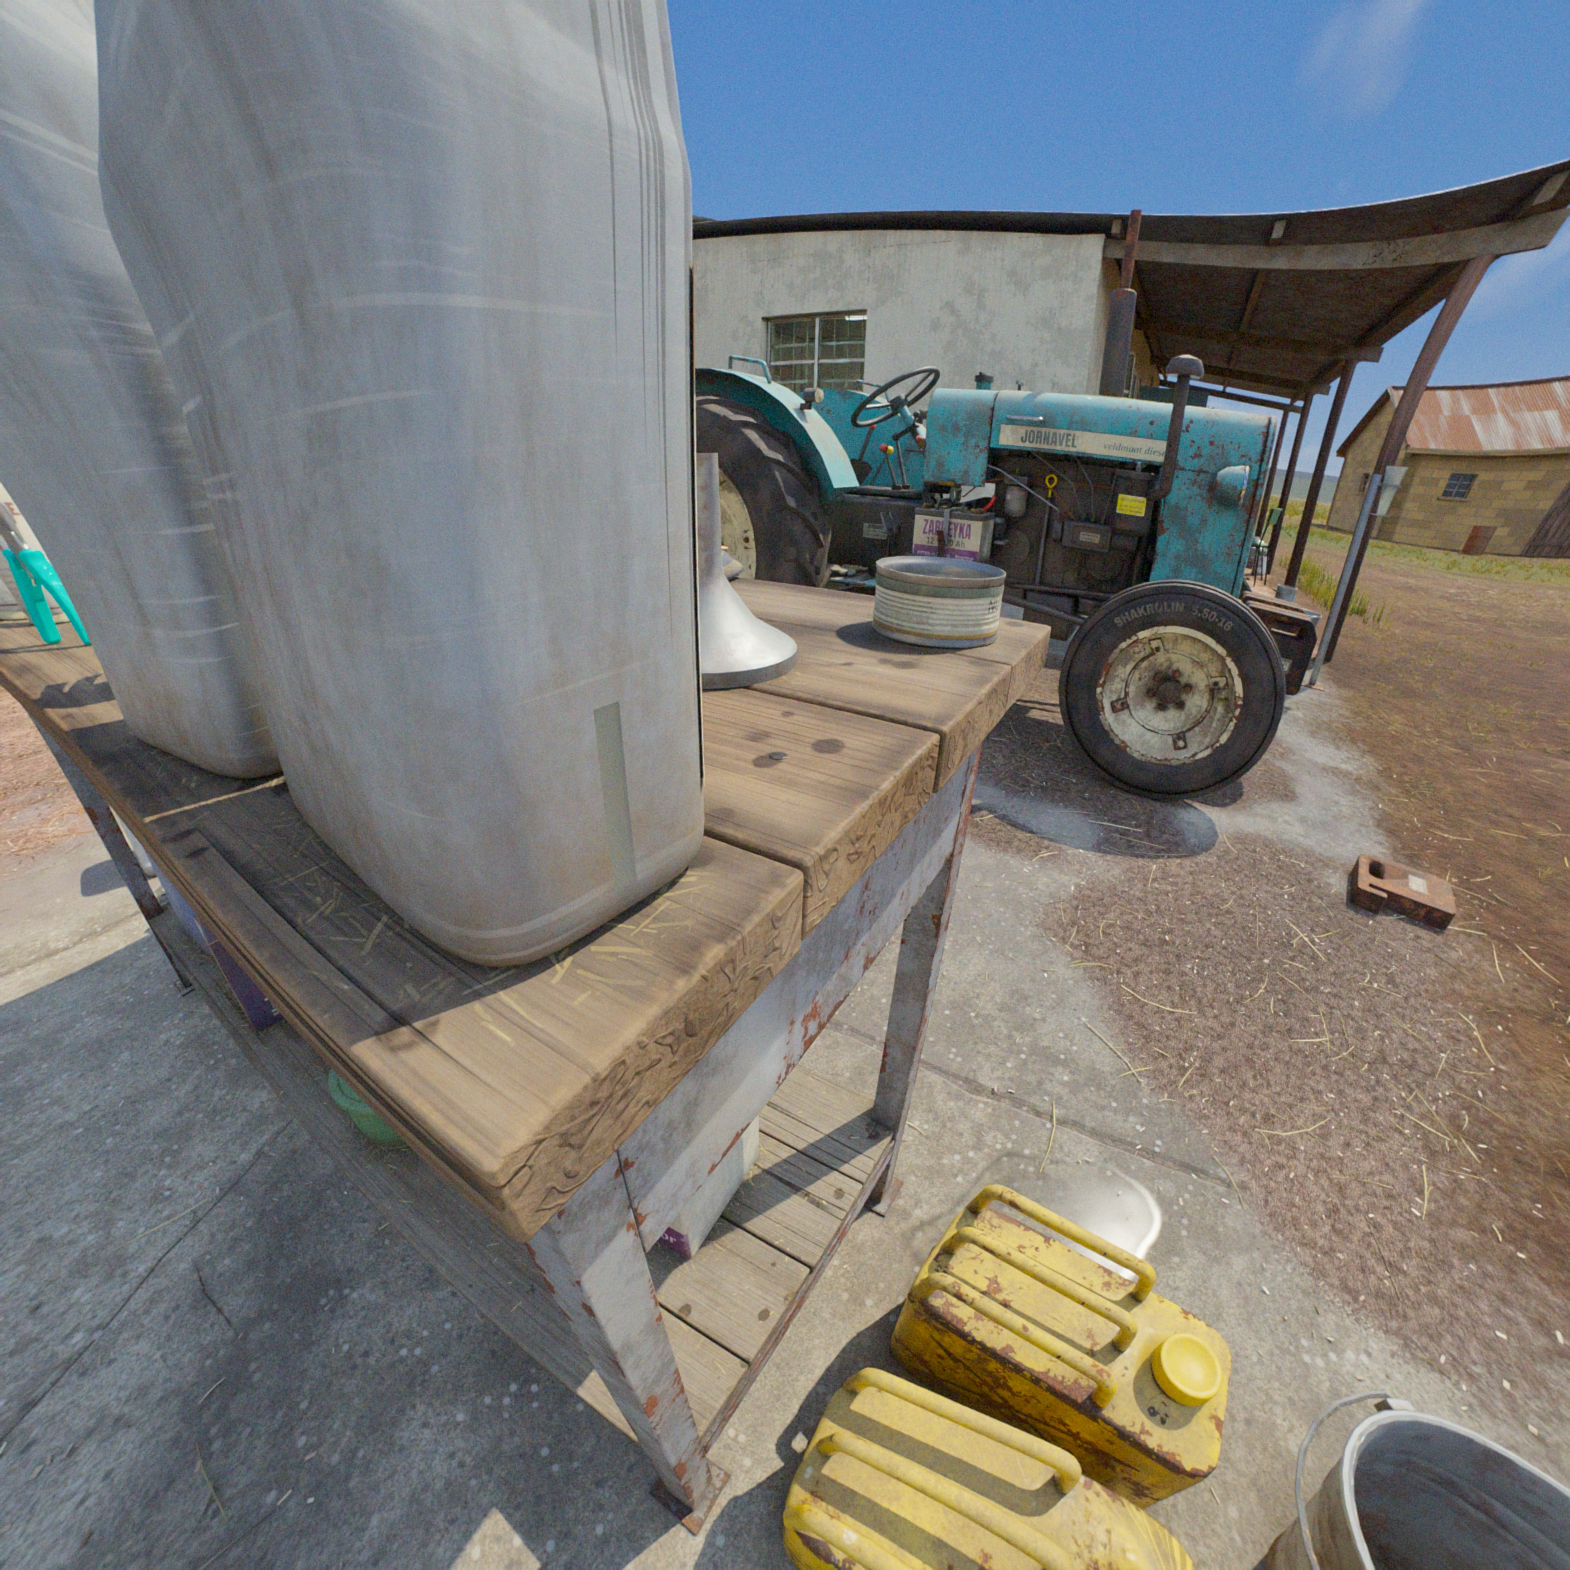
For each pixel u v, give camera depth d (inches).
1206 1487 24.69
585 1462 25.60
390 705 5.88
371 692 5.93
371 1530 23.12
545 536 5.81
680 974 7.80
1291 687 83.76
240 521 6.75
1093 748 84.41
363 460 4.74
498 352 4.78
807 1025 16.49
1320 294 156.28
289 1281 31.23
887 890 19.09
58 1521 23.90
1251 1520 23.90
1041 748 96.97
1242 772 75.75
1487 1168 37.19
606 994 7.48
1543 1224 34.24
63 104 7.29
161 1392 26.62
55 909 58.32
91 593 10.95
